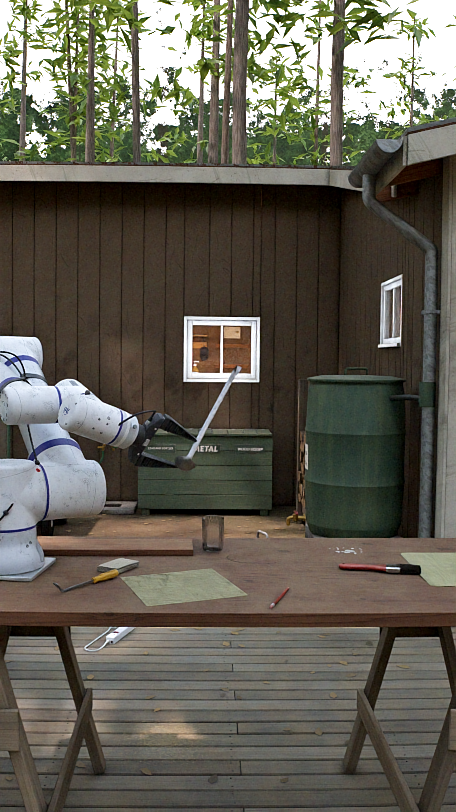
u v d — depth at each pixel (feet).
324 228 23.279
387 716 9.597
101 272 23.183
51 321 23.226
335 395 13.730
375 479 13.676
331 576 6.793
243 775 8.211
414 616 5.811
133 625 5.759
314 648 11.925
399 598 6.163
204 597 6.141
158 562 7.206
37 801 5.872
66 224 23.076
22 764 5.833
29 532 6.736
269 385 23.501
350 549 7.784
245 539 8.183
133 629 12.685
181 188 23.104
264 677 10.795
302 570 6.983
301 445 20.820
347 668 11.135
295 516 14.523
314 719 9.512
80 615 5.745
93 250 23.140
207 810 7.507
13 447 23.408
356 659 11.485
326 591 6.344
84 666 11.097
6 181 22.959
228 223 23.198
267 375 23.482
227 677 10.782
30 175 21.936
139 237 23.154
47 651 11.647
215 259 23.248
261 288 23.331
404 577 6.773
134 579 6.622
